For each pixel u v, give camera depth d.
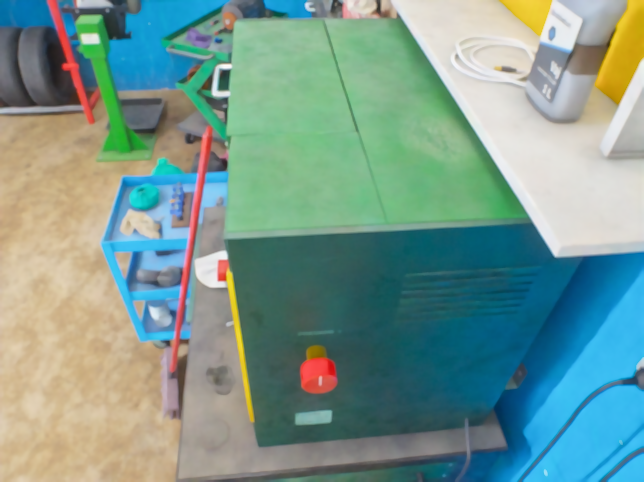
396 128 0.769
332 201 0.630
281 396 0.856
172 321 2.201
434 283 0.672
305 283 0.646
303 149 0.717
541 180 0.594
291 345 0.746
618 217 0.546
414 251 0.625
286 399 0.866
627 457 0.571
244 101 0.819
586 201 0.566
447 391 0.912
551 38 0.670
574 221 0.539
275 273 0.626
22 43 3.253
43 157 3.315
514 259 0.658
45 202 2.965
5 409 1.985
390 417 0.964
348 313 0.703
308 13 3.769
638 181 0.599
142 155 3.341
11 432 1.915
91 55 2.834
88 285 2.491
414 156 0.712
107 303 2.410
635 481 0.745
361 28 1.083
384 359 0.805
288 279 0.637
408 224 0.601
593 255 0.828
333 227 0.594
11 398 2.022
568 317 0.910
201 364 1.140
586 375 0.862
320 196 0.637
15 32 3.326
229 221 0.596
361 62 0.948
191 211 1.904
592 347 0.842
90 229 2.800
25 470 1.810
